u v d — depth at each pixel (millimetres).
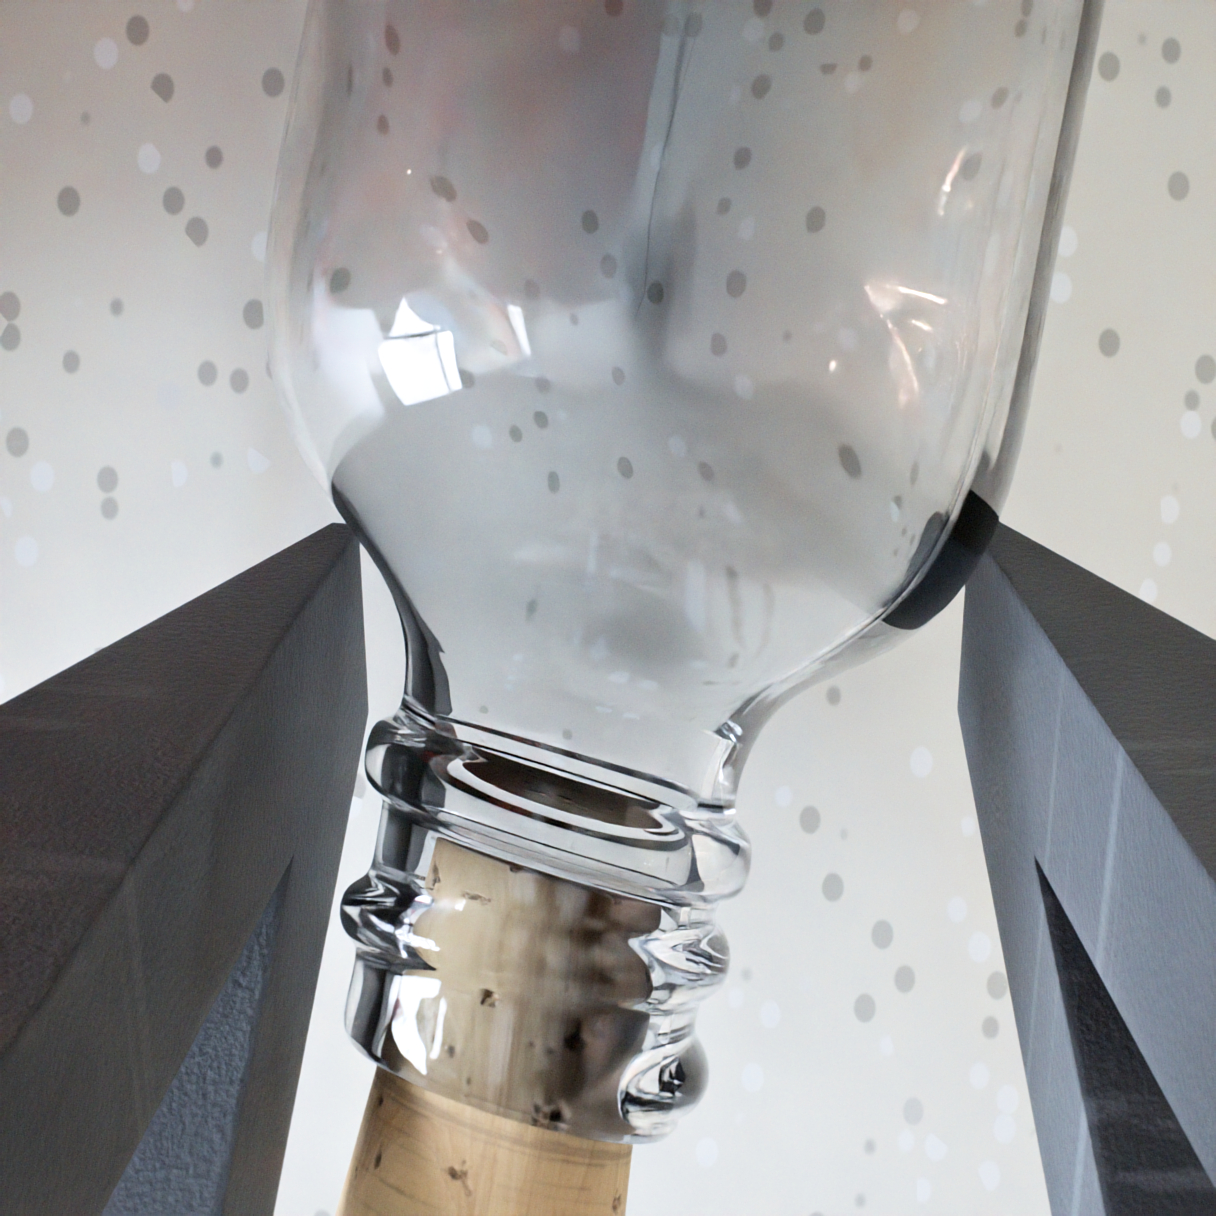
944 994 156
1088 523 156
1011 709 134
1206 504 157
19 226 151
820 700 155
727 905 155
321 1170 153
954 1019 156
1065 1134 126
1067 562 136
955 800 156
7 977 93
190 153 152
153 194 151
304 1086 153
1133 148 156
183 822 110
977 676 142
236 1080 124
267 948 128
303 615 131
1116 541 156
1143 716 116
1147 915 110
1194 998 103
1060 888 125
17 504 151
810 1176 155
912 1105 156
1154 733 114
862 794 155
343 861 153
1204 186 156
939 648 155
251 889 123
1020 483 156
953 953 156
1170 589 156
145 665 122
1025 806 132
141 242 151
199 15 152
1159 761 111
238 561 152
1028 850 132
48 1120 93
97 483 152
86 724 115
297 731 131
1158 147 156
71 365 151
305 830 134
